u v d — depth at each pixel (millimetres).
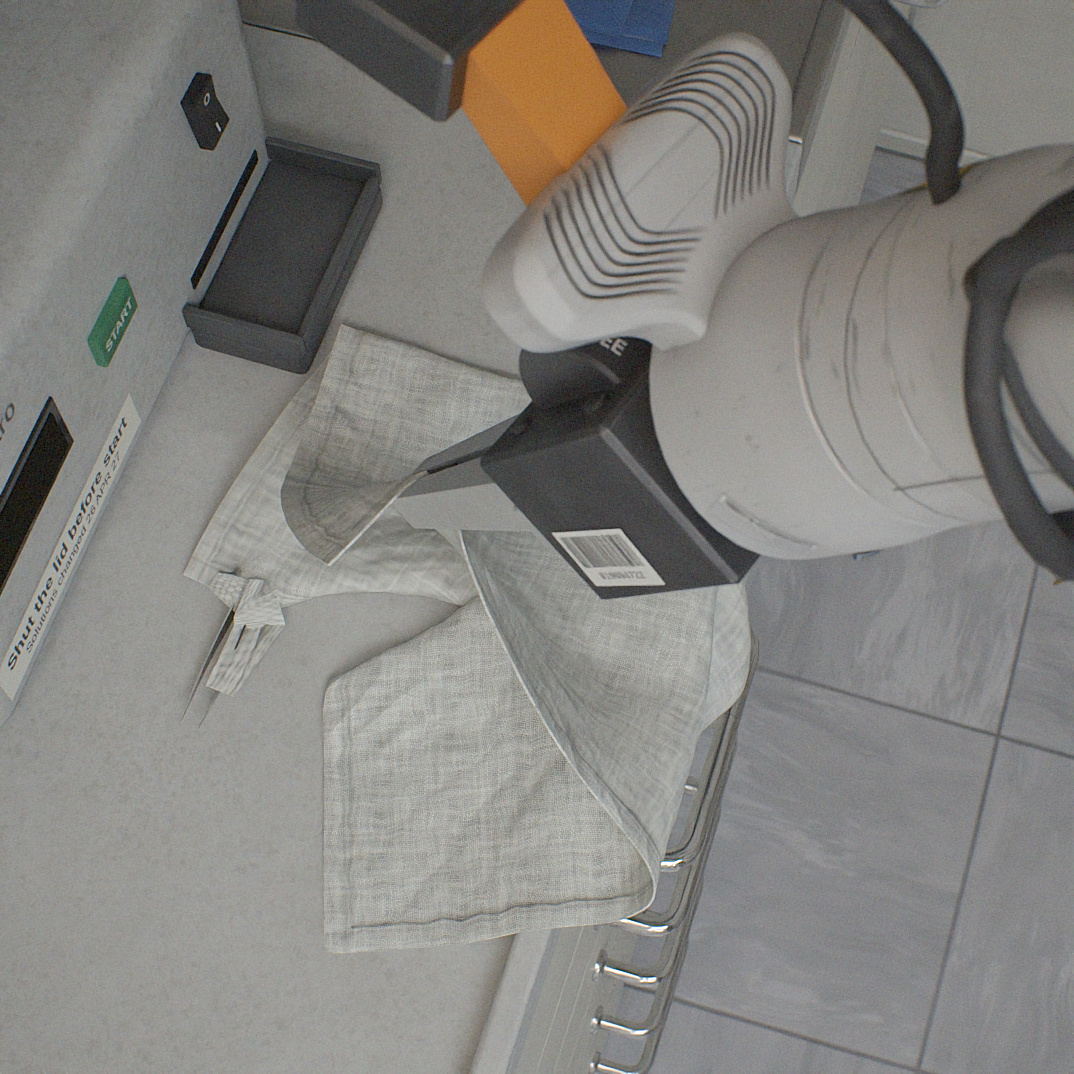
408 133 795
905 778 1595
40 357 601
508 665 680
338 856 655
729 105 400
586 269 377
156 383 710
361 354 733
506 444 462
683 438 400
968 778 1596
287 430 718
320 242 743
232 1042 627
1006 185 331
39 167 602
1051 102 1757
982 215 329
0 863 651
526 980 627
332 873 652
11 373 583
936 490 355
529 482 458
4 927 641
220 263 745
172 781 667
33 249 590
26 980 633
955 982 1518
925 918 1541
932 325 332
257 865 654
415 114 800
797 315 368
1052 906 1547
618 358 435
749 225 401
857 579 1676
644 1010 1503
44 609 660
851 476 368
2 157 603
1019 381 307
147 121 631
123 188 628
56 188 599
